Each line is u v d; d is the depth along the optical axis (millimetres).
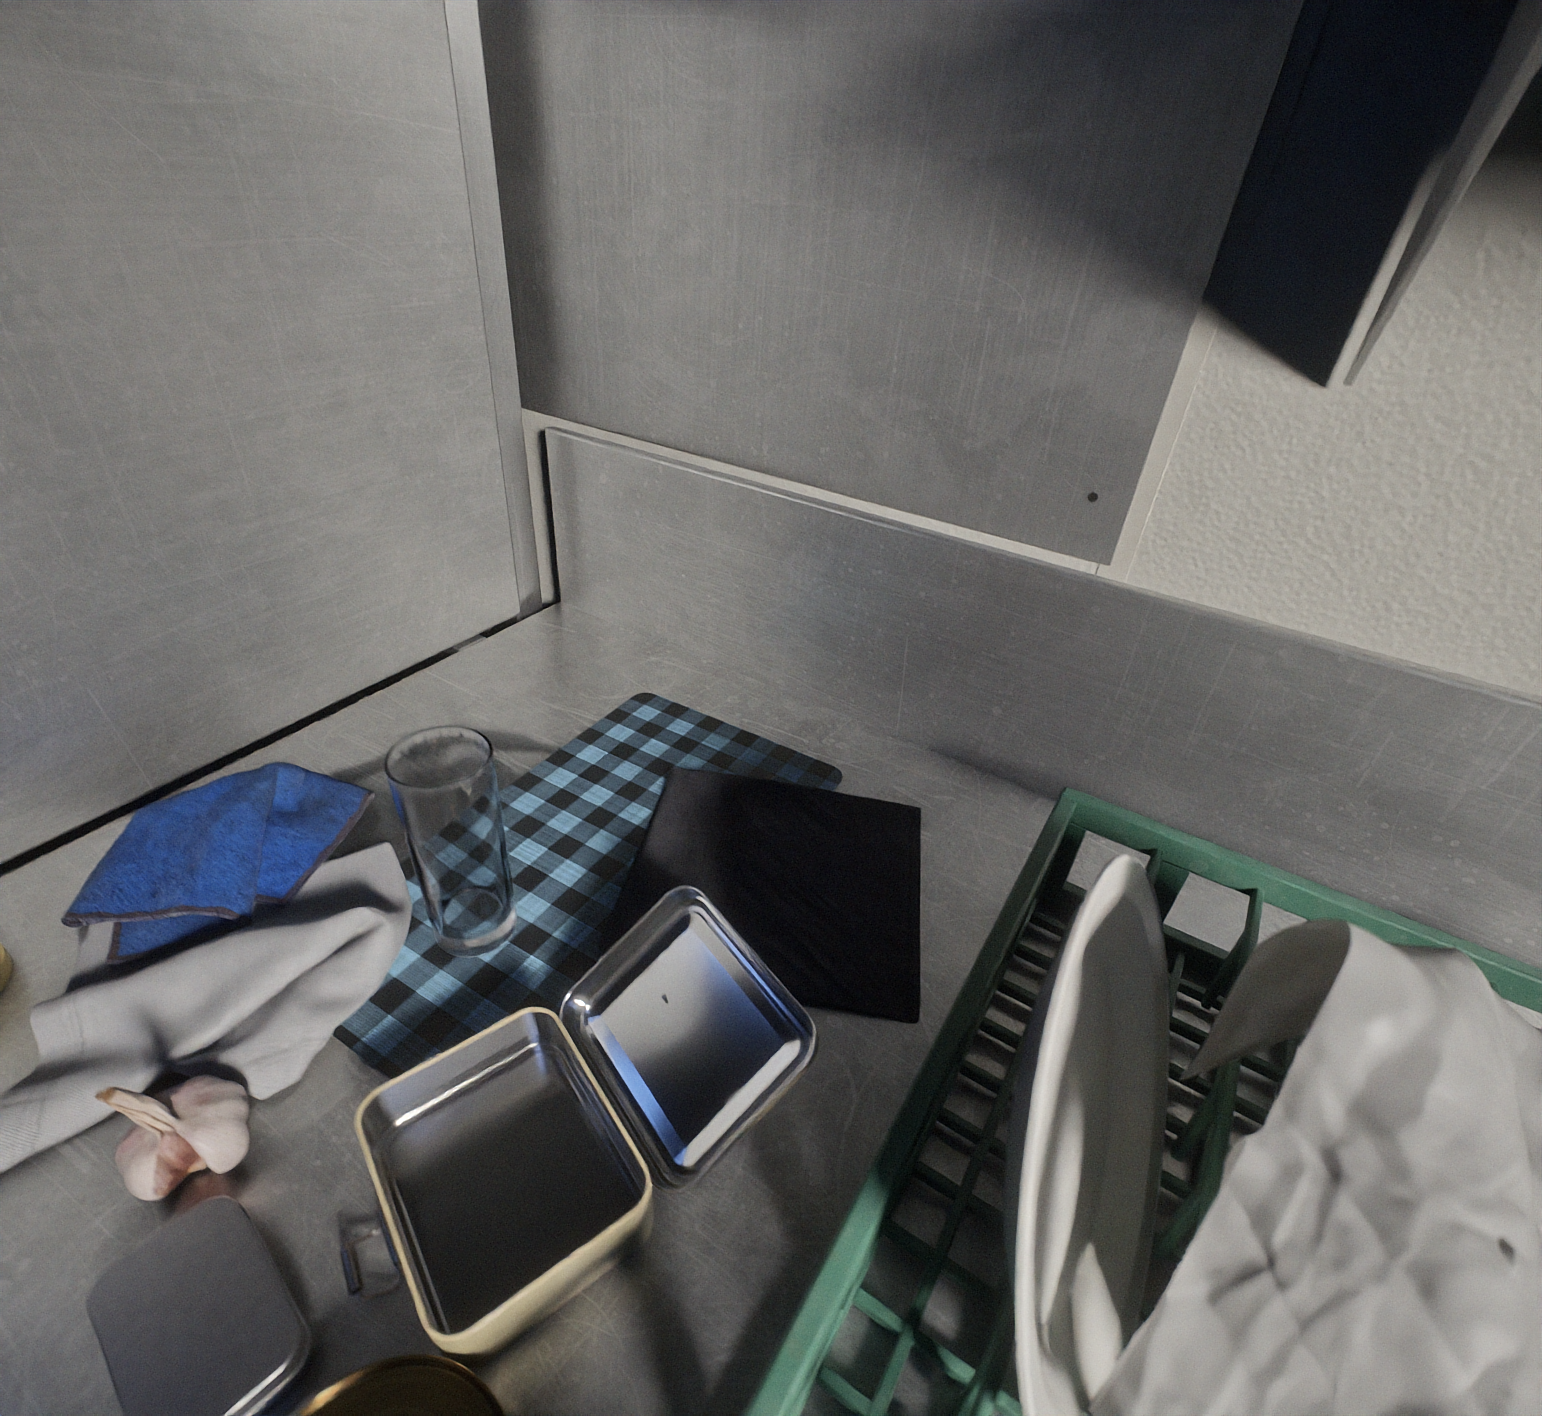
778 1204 408
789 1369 272
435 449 727
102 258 484
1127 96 477
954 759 730
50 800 563
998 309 568
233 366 564
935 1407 344
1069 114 496
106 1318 333
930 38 516
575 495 837
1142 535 588
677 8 591
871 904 571
